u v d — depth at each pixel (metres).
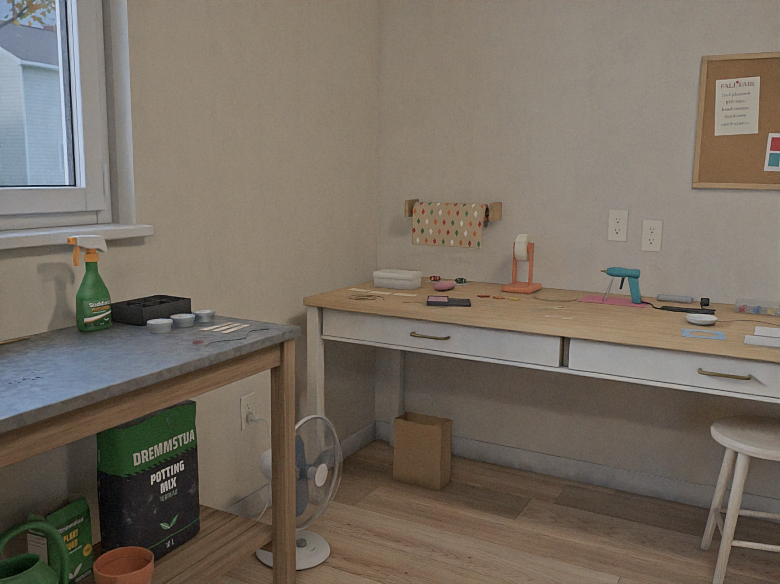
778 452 1.984
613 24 2.579
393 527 2.464
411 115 2.990
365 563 2.235
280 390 1.801
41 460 1.768
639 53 2.552
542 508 2.621
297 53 2.527
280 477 1.838
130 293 1.966
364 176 3.002
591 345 2.092
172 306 1.863
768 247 2.444
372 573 2.180
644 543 2.383
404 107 3.000
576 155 2.700
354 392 3.087
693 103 2.493
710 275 2.540
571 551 2.325
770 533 2.464
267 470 2.227
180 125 2.073
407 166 3.030
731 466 2.244
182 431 1.779
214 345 1.602
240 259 2.356
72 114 1.872
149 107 1.967
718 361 1.939
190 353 1.530
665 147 2.553
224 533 1.880
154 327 1.707
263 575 2.161
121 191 1.969
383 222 3.118
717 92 2.440
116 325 1.789
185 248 2.133
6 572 1.449
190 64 2.086
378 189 3.108
